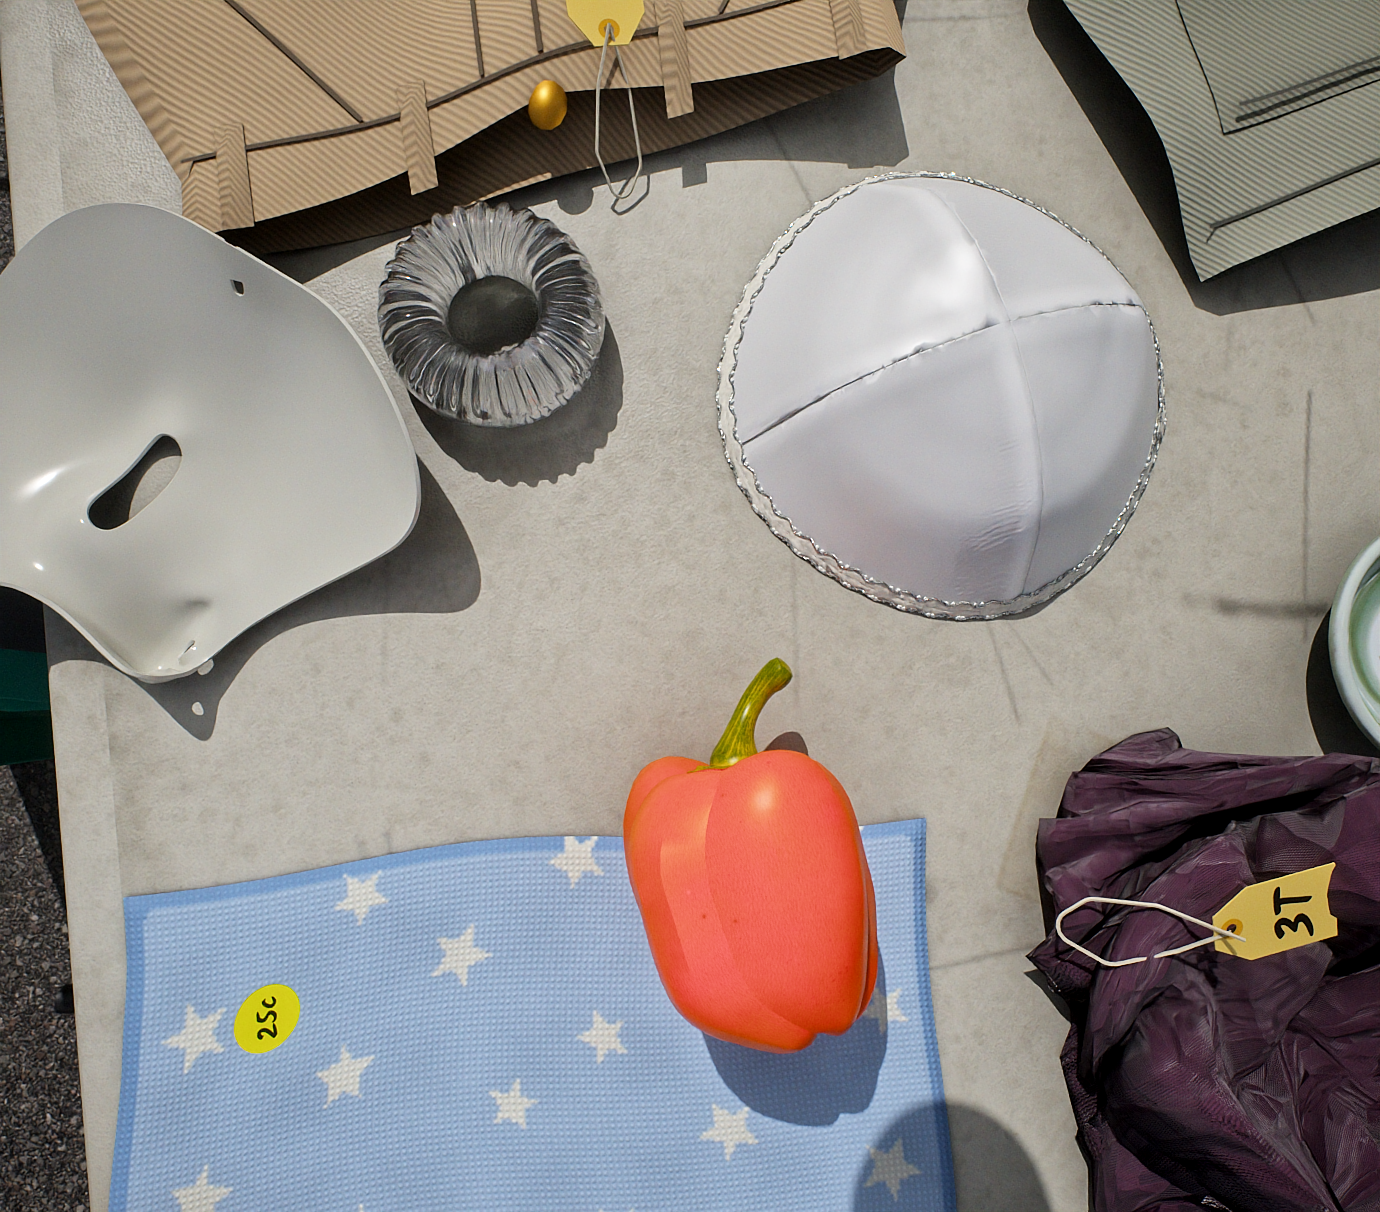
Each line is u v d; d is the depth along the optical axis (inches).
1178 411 12.47
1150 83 11.86
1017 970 11.55
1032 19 12.88
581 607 11.57
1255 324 12.69
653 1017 11.12
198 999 10.72
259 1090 10.66
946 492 10.63
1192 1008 10.59
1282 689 12.20
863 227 11.10
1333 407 12.66
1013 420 10.19
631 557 11.68
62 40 11.76
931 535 10.99
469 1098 10.84
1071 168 12.70
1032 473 10.38
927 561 11.29
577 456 11.76
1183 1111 9.74
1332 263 12.88
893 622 11.87
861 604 11.86
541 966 11.07
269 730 11.12
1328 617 12.35
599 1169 10.89
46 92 11.68
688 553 11.74
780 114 12.44
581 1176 10.87
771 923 8.43
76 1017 10.79
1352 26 12.14
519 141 11.76
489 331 11.83
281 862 10.99
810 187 12.37
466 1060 10.89
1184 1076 9.81
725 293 12.13
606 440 11.81
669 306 12.05
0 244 40.19
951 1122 11.31
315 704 11.20
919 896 11.47
